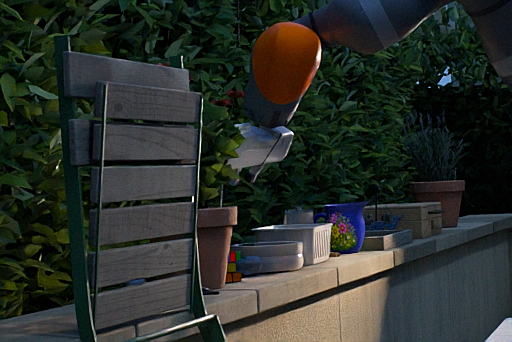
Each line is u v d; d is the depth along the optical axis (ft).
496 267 15.790
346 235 10.168
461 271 13.678
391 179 16.177
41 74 7.631
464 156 18.349
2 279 7.289
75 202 5.388
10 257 7.926
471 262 14.241
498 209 18.587
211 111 7.530
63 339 5.396
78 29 8.314
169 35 11.228
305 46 7.851
